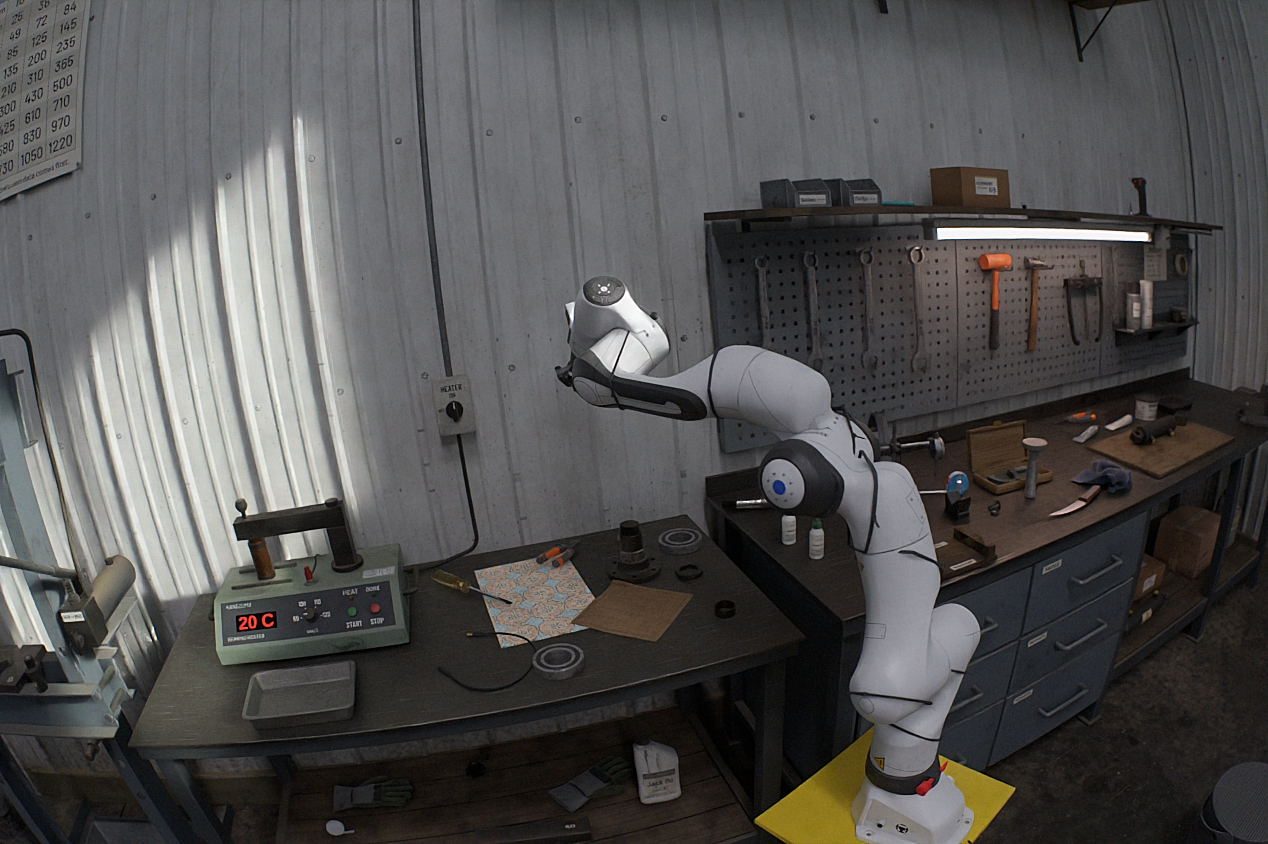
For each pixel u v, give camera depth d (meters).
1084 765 1.689
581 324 1.193
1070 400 2.354
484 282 1.725
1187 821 1.272
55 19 1.115
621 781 1.788
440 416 1.697
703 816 1.624
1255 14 1.690
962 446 2.154
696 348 1.929
